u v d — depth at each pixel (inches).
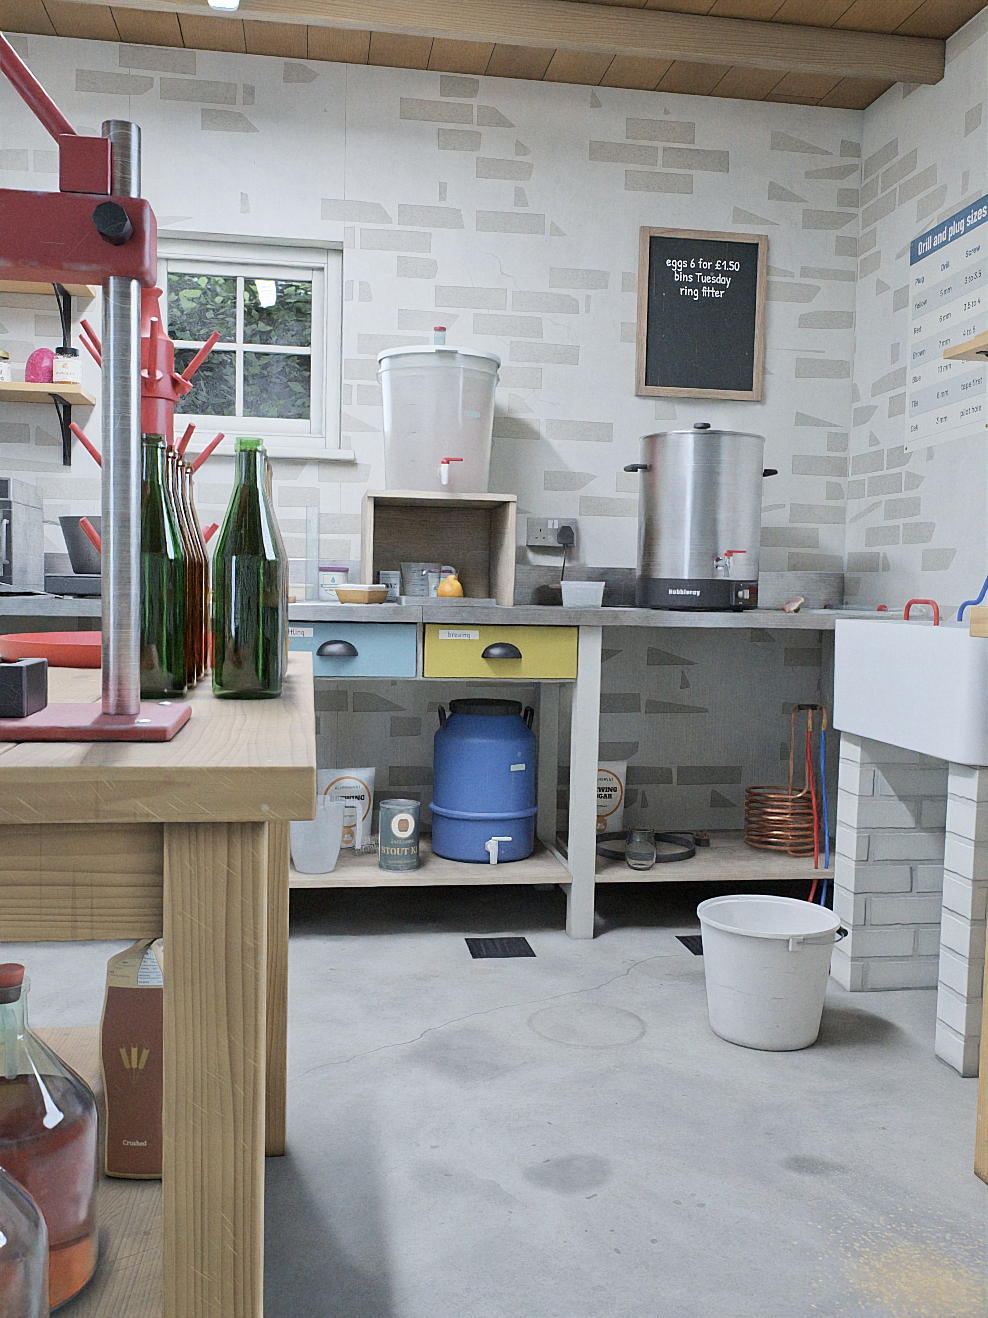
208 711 39.48
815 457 143.07
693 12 118.00
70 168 32.38
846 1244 64.49
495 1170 71.77
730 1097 82.89
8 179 126.69
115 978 53.70
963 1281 61.26
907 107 130.52
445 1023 95.66
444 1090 82.97
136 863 30.09
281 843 71.43
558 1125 77.97
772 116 139.25
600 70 131.69
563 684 140.21
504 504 126.30
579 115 135.71
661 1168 72.49
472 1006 99.67
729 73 131.70
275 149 130.75
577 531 139.16
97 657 56.92
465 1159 73.06
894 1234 65.61
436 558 135.06
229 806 28.06
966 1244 64.76
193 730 34.42
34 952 111.32
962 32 119.55
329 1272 60.77
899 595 130.98
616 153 136.67
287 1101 80.65
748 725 144.21
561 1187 69.92
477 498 122.00
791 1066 88.57
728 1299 59.23
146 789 27.73
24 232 32.16
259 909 29.85
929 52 122.32
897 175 132.53
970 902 86.23
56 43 126.47
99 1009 97.02
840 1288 60.39
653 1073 86.71
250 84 129.85
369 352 133.92
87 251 32.45
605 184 136.75
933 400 124.19
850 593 142.80
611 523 139.73
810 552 143.86
